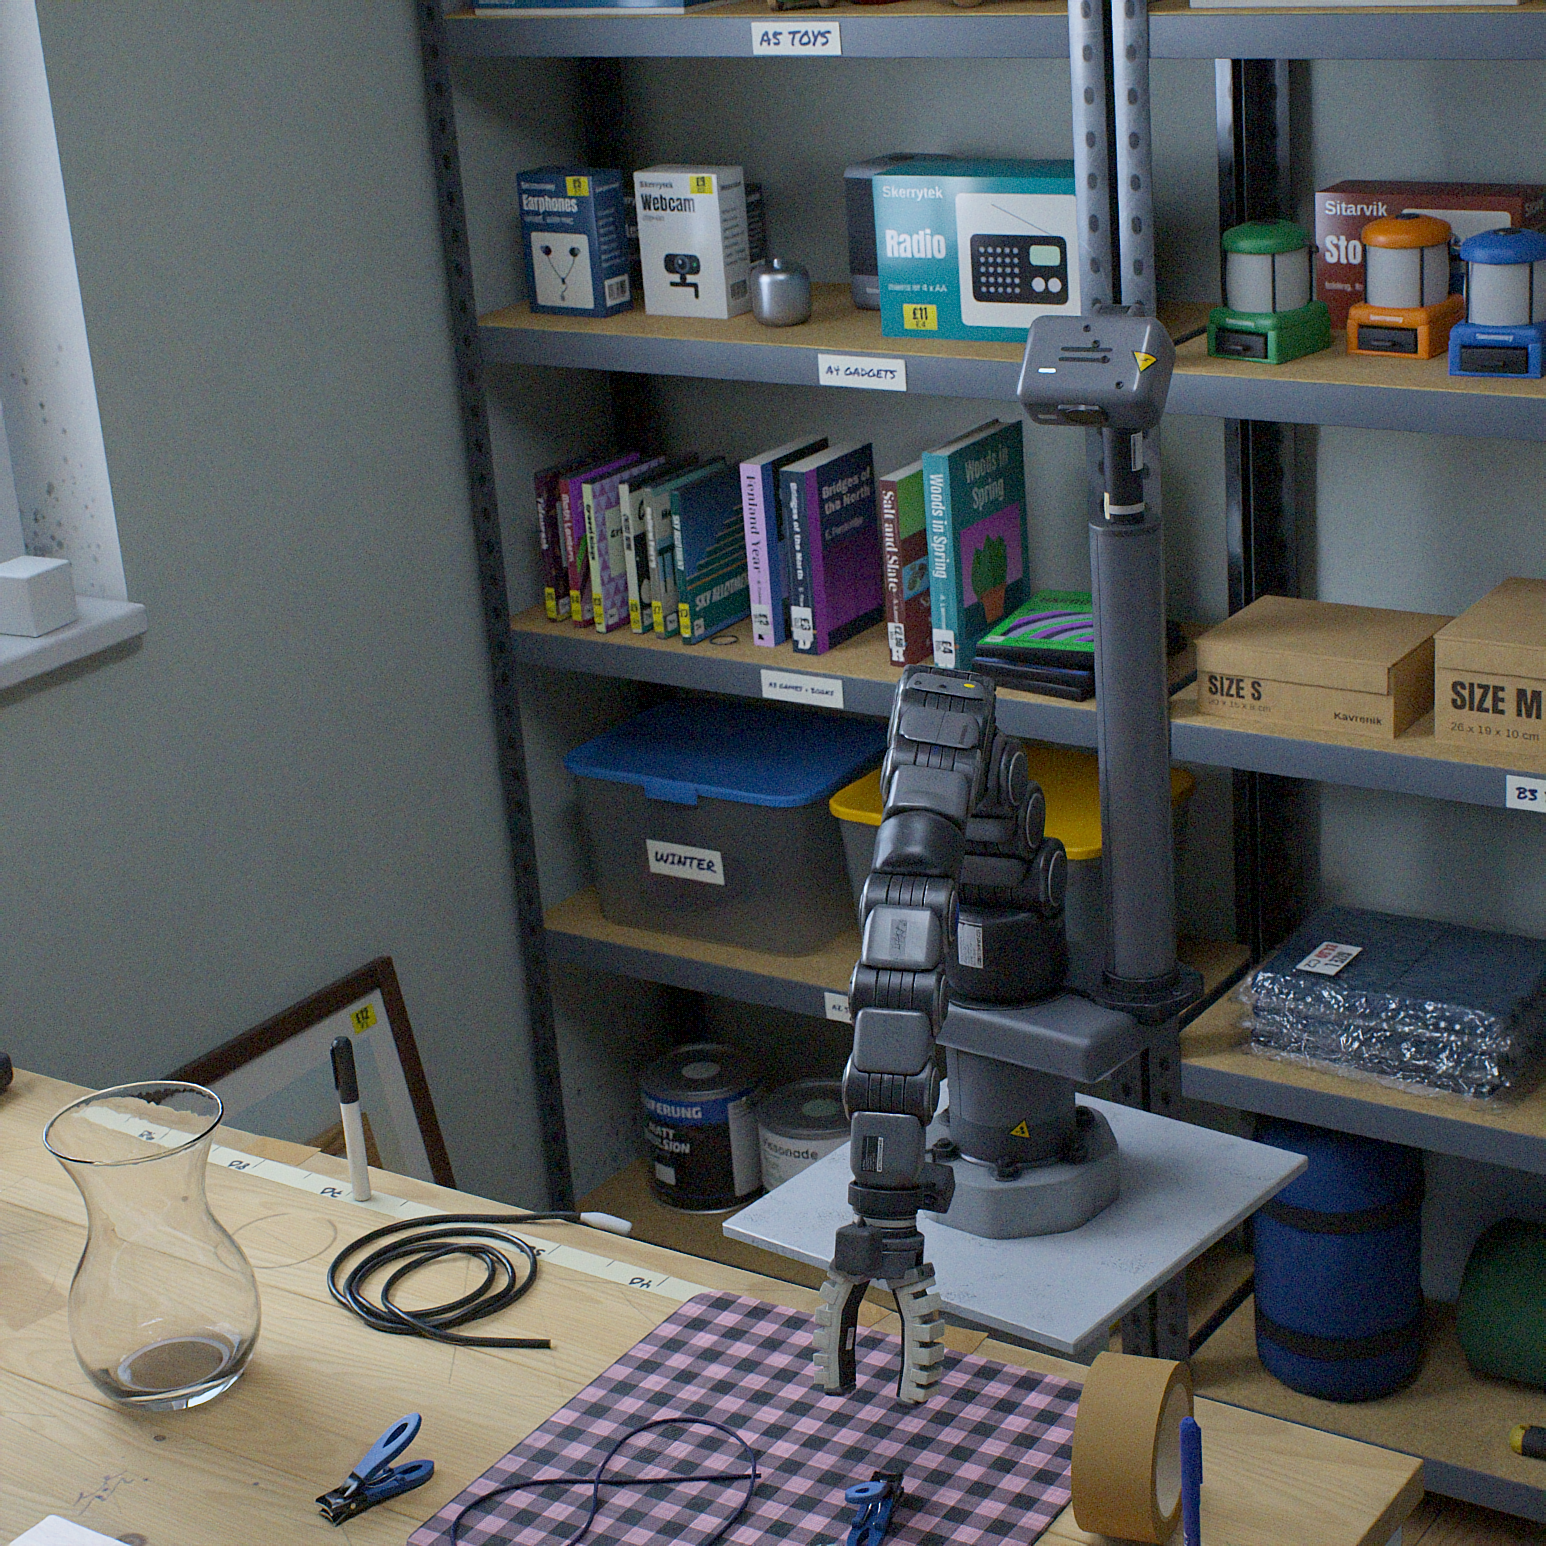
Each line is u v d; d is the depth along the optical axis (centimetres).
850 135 319.9
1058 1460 188.1
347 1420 199.4
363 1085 322.8
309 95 300.5
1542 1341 297.0
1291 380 265.9
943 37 274.3
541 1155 356.9
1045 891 226.1
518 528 337.3
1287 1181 239.1
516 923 346.8
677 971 332.0
